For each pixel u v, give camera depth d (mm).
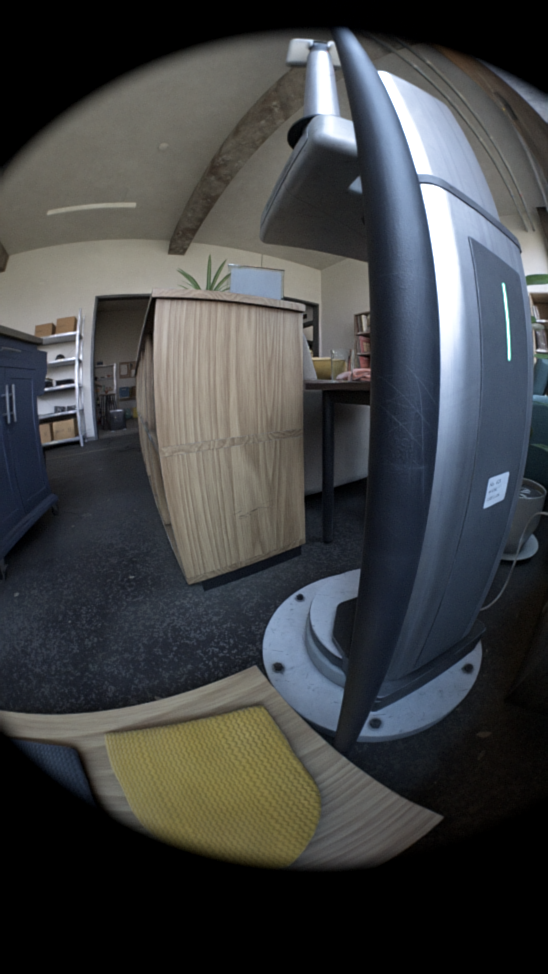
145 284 3059
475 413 196
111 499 1197
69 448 2525
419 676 271
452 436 193
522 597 532
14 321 1706
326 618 428
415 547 91
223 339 571
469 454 202
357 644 110
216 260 3680
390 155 55
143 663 365
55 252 1801
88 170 805
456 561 230
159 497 849
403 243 66
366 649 106
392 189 60
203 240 3316
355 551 880
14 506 549
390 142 52
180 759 103
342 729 142
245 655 453
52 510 875
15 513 545
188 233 2660
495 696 275
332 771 128
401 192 60
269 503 737
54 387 2251
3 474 501
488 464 216
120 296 2851
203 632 502
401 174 57
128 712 154
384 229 67
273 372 674
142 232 2549
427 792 115
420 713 266
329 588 514
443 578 232
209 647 460
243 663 430
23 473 648
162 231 2712
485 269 172
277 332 657
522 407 229
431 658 289
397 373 77
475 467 207
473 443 202
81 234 1878
